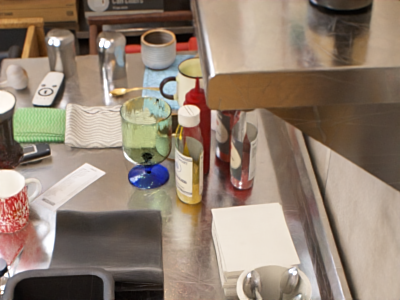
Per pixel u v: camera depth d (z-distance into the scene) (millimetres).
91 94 1799
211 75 635
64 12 3434
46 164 1613
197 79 1441
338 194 1345
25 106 1770
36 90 1818
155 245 1411
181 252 1415
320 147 1464
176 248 1422
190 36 3782
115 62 1808
